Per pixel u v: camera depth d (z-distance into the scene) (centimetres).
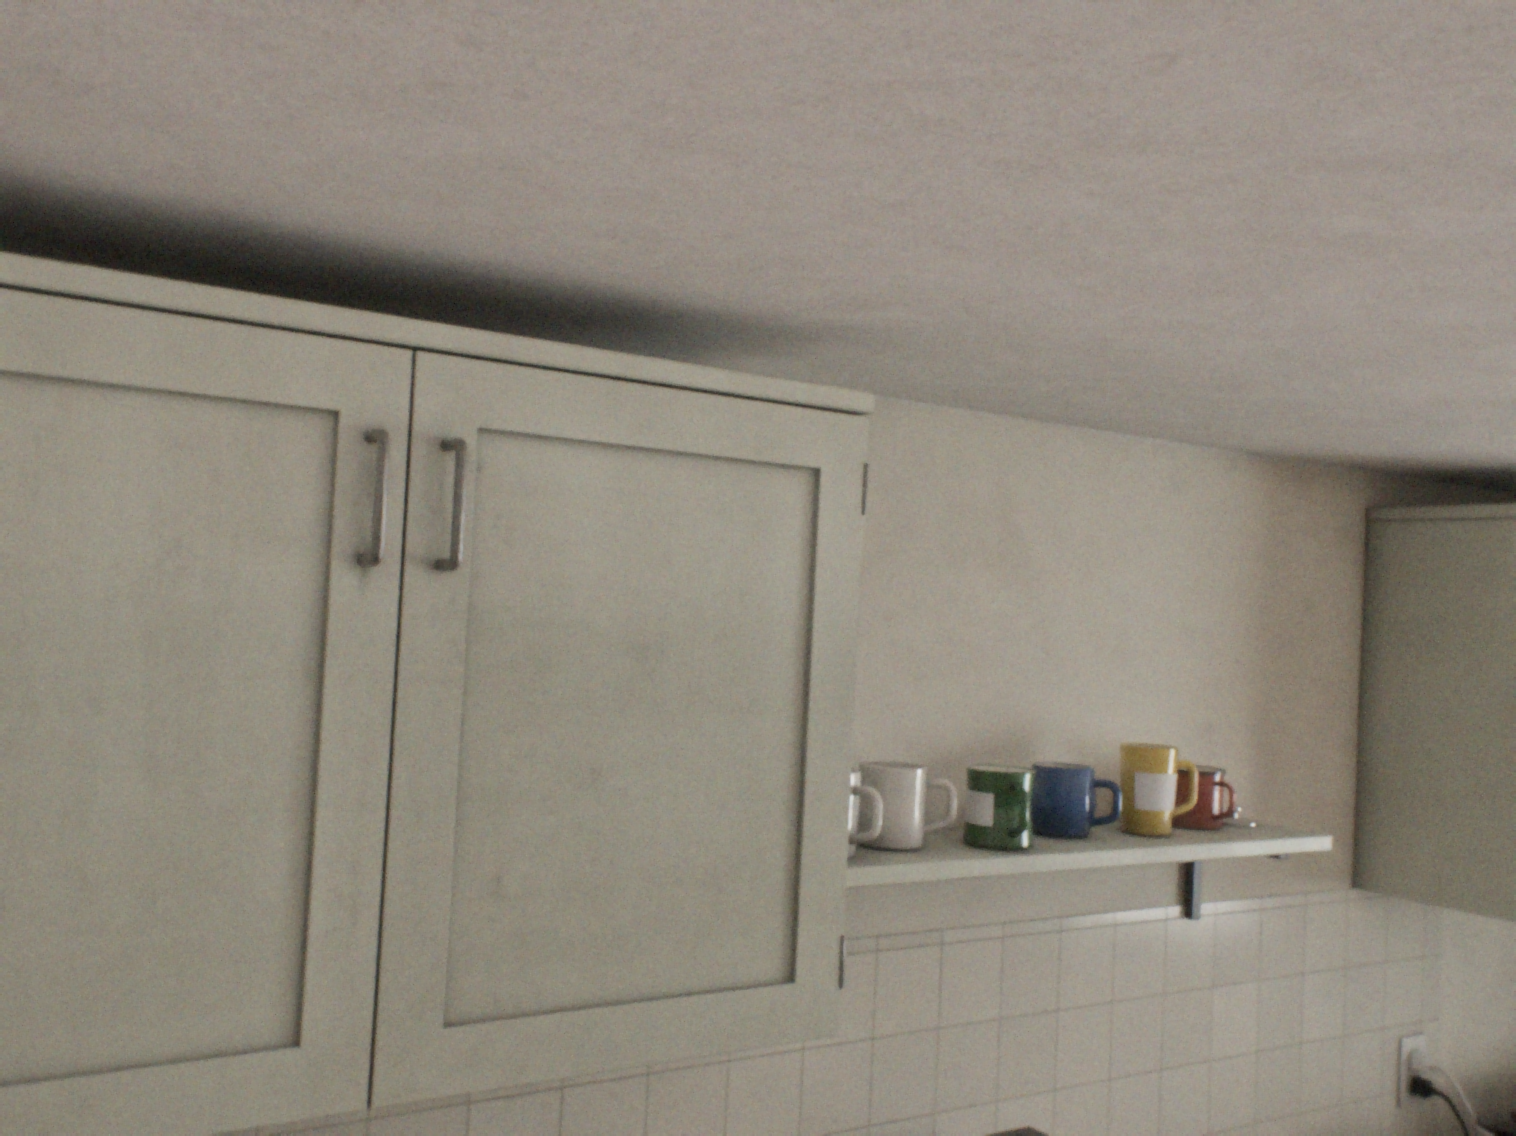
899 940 186.5
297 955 111.7
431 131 87.8
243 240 118.7
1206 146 83.5
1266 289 117.4
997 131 82.5
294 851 111.5
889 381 172.9
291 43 74.9
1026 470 199.0
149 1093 105.3
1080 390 172.6
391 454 114.8
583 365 123.8
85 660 103.3
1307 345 139.3
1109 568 208.2
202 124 89.1
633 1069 165.0
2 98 86.6
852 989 182.3
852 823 162.4
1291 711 231.3
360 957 113.7
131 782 105.1
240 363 108.4
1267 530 227.7
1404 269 109.2
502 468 120.8
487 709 120.2
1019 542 198.4
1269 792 228.4
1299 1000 231.9
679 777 130.5
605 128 85.5
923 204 97.8
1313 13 65.2
